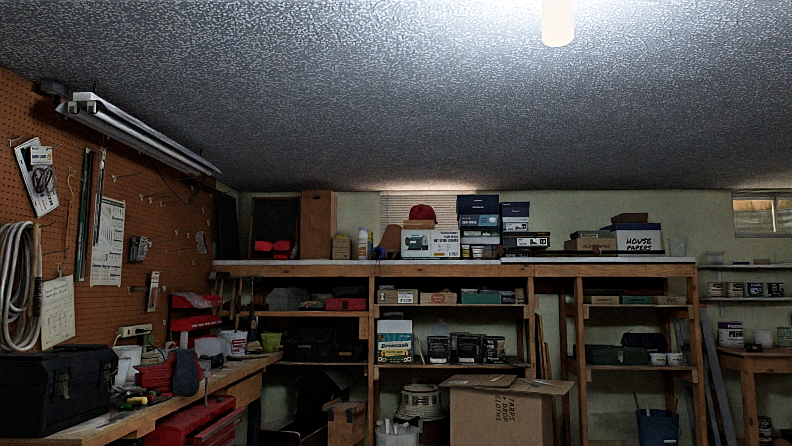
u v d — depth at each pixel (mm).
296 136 3054
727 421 3917
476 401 3538
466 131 2954
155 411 2159
